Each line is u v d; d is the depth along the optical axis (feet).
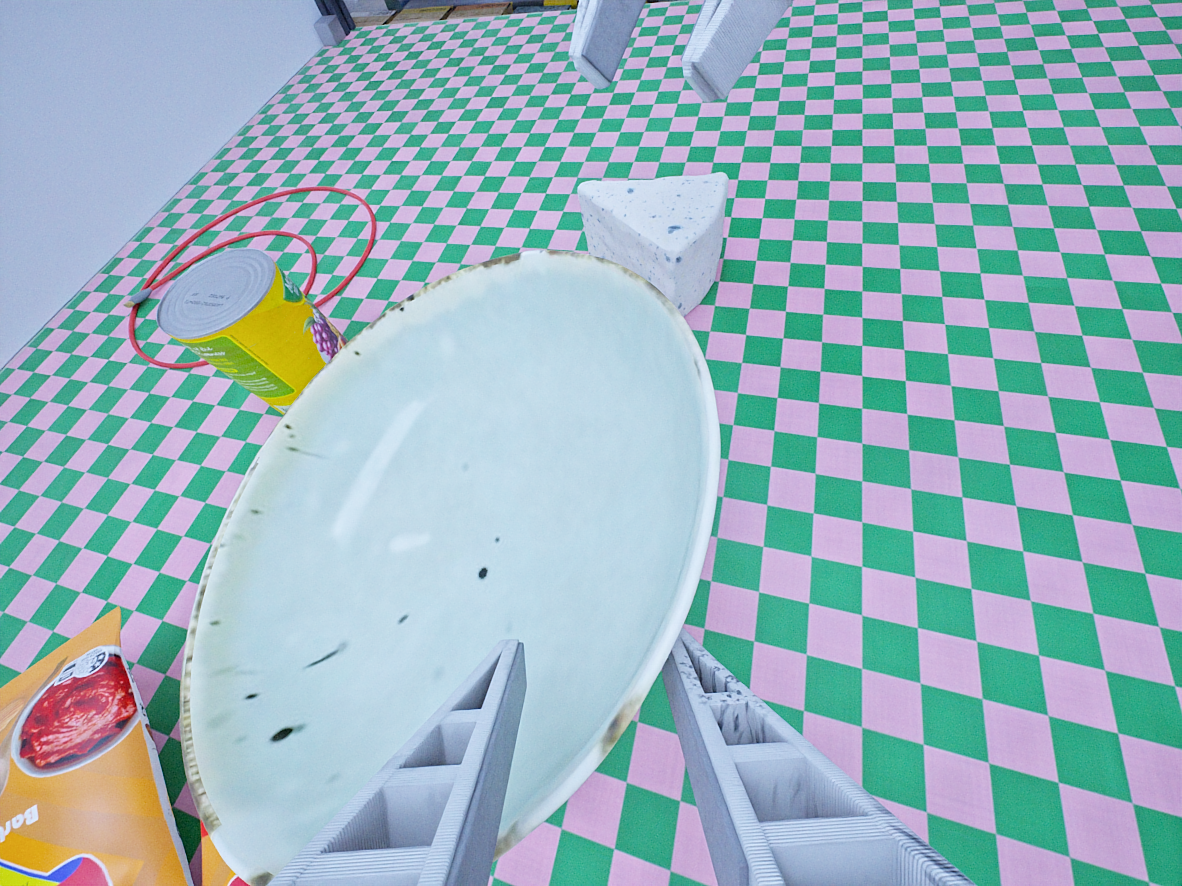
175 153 1.802
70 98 1.507
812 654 0.761
